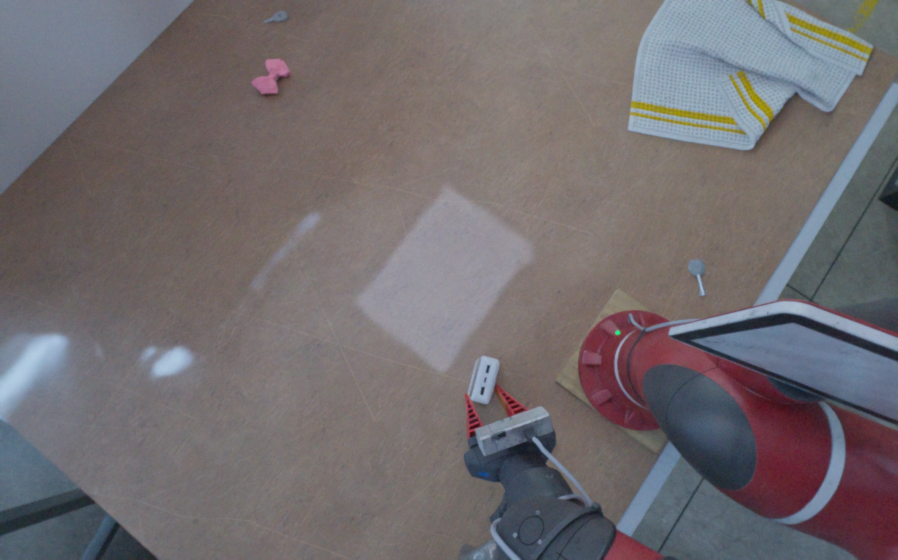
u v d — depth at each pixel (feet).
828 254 5.766
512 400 2.170
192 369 2.719
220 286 2.818
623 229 2.876
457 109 3.049
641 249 2.849
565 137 3.004
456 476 2.590
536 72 3.101
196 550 2.522
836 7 6.484
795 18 3.143
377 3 3.218
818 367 1.122
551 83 3.084
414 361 2.720
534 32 3.163
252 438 2.638
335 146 3.001
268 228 2.891
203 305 2.795
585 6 3.203
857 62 3.081
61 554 5.129
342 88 3.086
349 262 2.844
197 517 2.556
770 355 1.179
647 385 1.771
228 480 2.593
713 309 2.771
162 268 2.843
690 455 1.534
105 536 4.816
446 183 2.945
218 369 2.718
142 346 2.748
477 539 2.524
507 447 1.775
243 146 3.005
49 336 2.763
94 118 3.052
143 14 3.006
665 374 1.697
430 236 2.874
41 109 2.843
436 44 3.149
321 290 2.809
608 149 2.985
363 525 2.542
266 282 2.822
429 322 2.766
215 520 2.552
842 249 5.776
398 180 2.951
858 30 6.405
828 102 2.980
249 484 2.589
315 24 3.187
